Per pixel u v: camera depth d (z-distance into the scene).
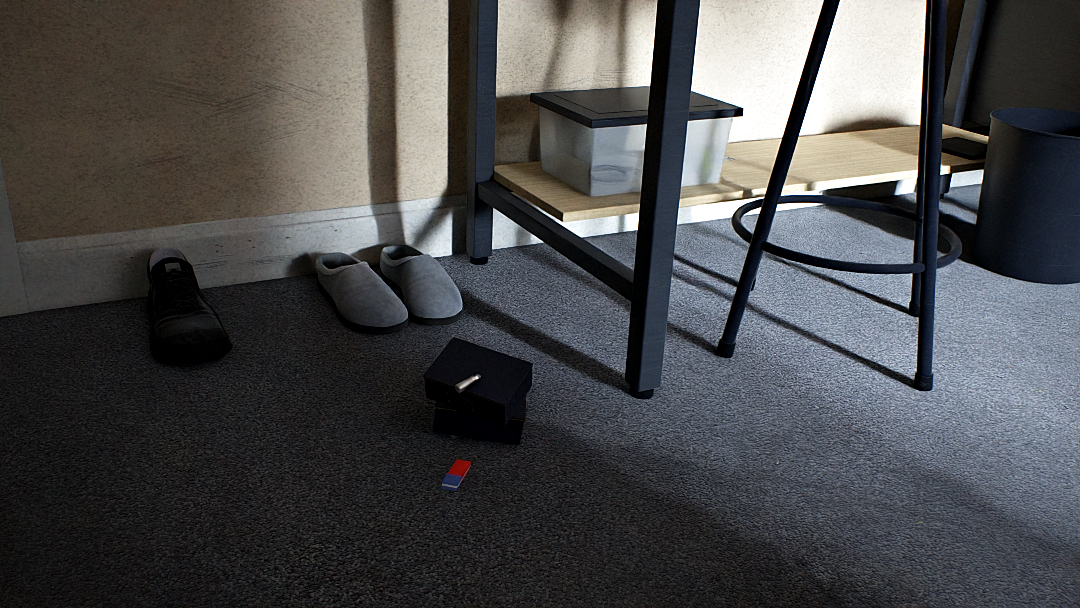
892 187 2.477
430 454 1.285
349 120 1.782
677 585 1.063
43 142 1.565
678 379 1.509
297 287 1.782
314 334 1.603
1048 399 1.497
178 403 1.380
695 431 1.366
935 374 1.561
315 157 1.779
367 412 1.378
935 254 1.456
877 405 1.458
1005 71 2.277
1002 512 1.215
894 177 1.968
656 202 1.315
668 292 1.384
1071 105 2.146
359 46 1.739
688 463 1.290
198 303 1.545
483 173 1.846
